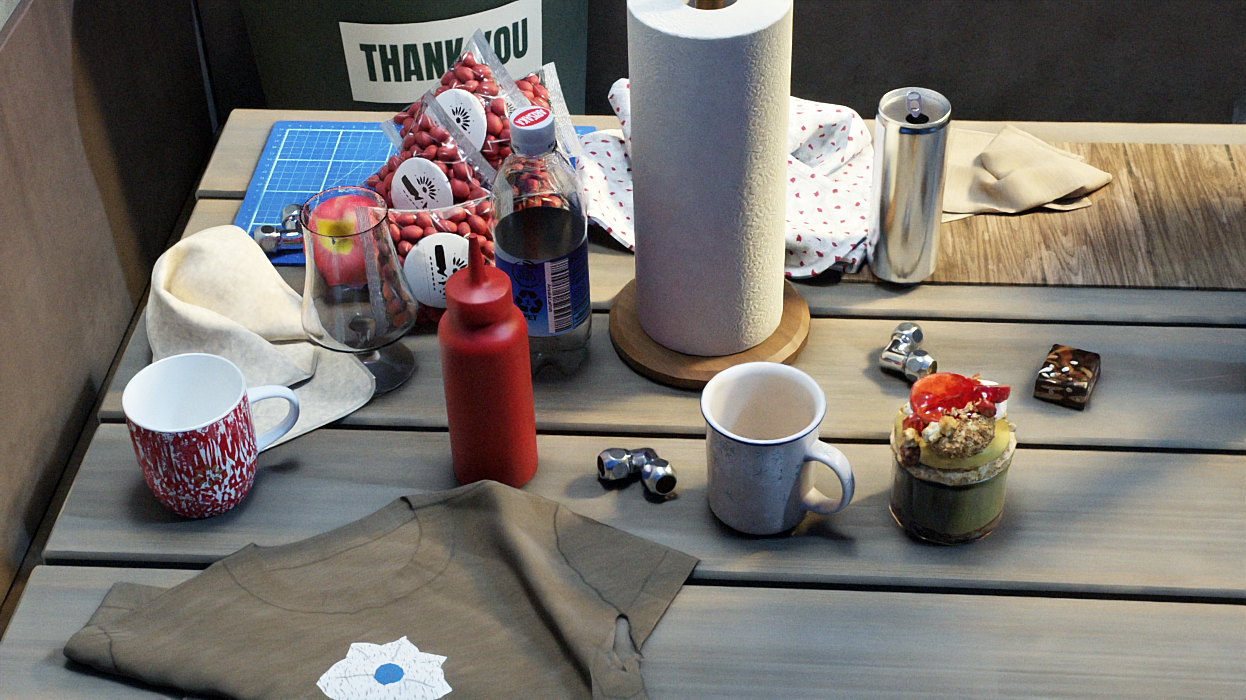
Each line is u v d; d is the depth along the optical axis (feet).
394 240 4.761
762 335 4.713
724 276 4.529
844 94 9.886
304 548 4.278
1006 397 4.118
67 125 8.089
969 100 9.858
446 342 4.150
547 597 4.045
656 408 4.635
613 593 4.140
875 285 4.999
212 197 5.426
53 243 7.963
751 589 4.155
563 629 3.978
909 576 4.174
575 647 3.944
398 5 7.616
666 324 4.669
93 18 8.368
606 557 4.227
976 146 5.472
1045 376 4.586
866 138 5.263
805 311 4.837
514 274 4.508
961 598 4.120
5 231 7.466
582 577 4.176
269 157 5.528
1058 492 4.370
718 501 4.253
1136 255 5.051
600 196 5.232
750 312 4.633
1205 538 4.245
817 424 4.095
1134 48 9.595
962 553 4.225
